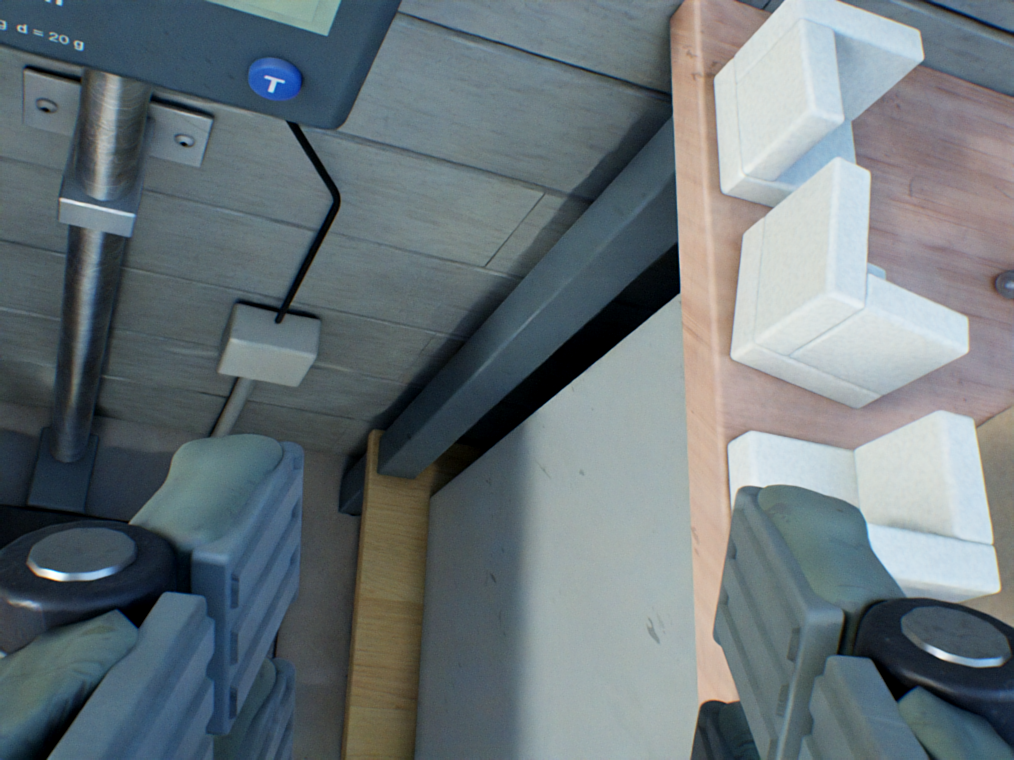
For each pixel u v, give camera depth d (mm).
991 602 516
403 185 805
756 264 518
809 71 497
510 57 672
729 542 120
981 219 623
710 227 540
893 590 100
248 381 1092
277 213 847
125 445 1267
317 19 495
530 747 831
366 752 1065
